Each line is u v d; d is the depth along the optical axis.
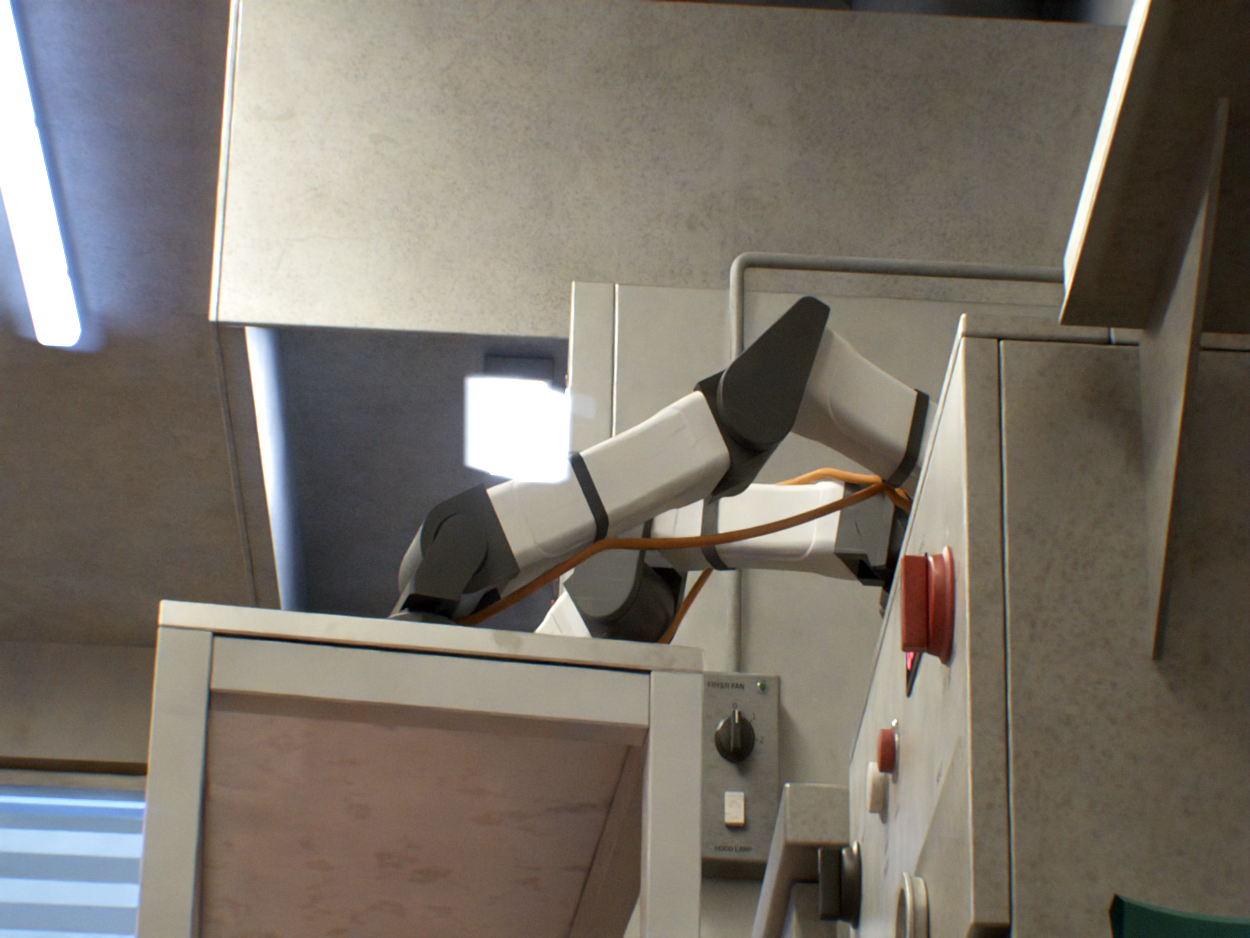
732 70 4.484
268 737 2.266
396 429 5.621
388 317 4.331
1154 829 1.586
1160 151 1.535
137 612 7.691
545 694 2.131
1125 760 1.597
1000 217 4.424
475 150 4.423
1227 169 1.545
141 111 5.818
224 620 2.115
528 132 4.437
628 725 2.132
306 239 4.365
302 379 5.474
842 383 2.480
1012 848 1.580
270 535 4.876
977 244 4.409
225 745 2.281
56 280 6.206
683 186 4.419
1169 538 1.587
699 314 3.638
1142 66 1.480
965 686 1.613
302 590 6.069
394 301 4.339
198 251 6.237
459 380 5.461
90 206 6.105
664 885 2.095
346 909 2.569
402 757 2.291
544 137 4.435
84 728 7.788
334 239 4.367
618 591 2.727
